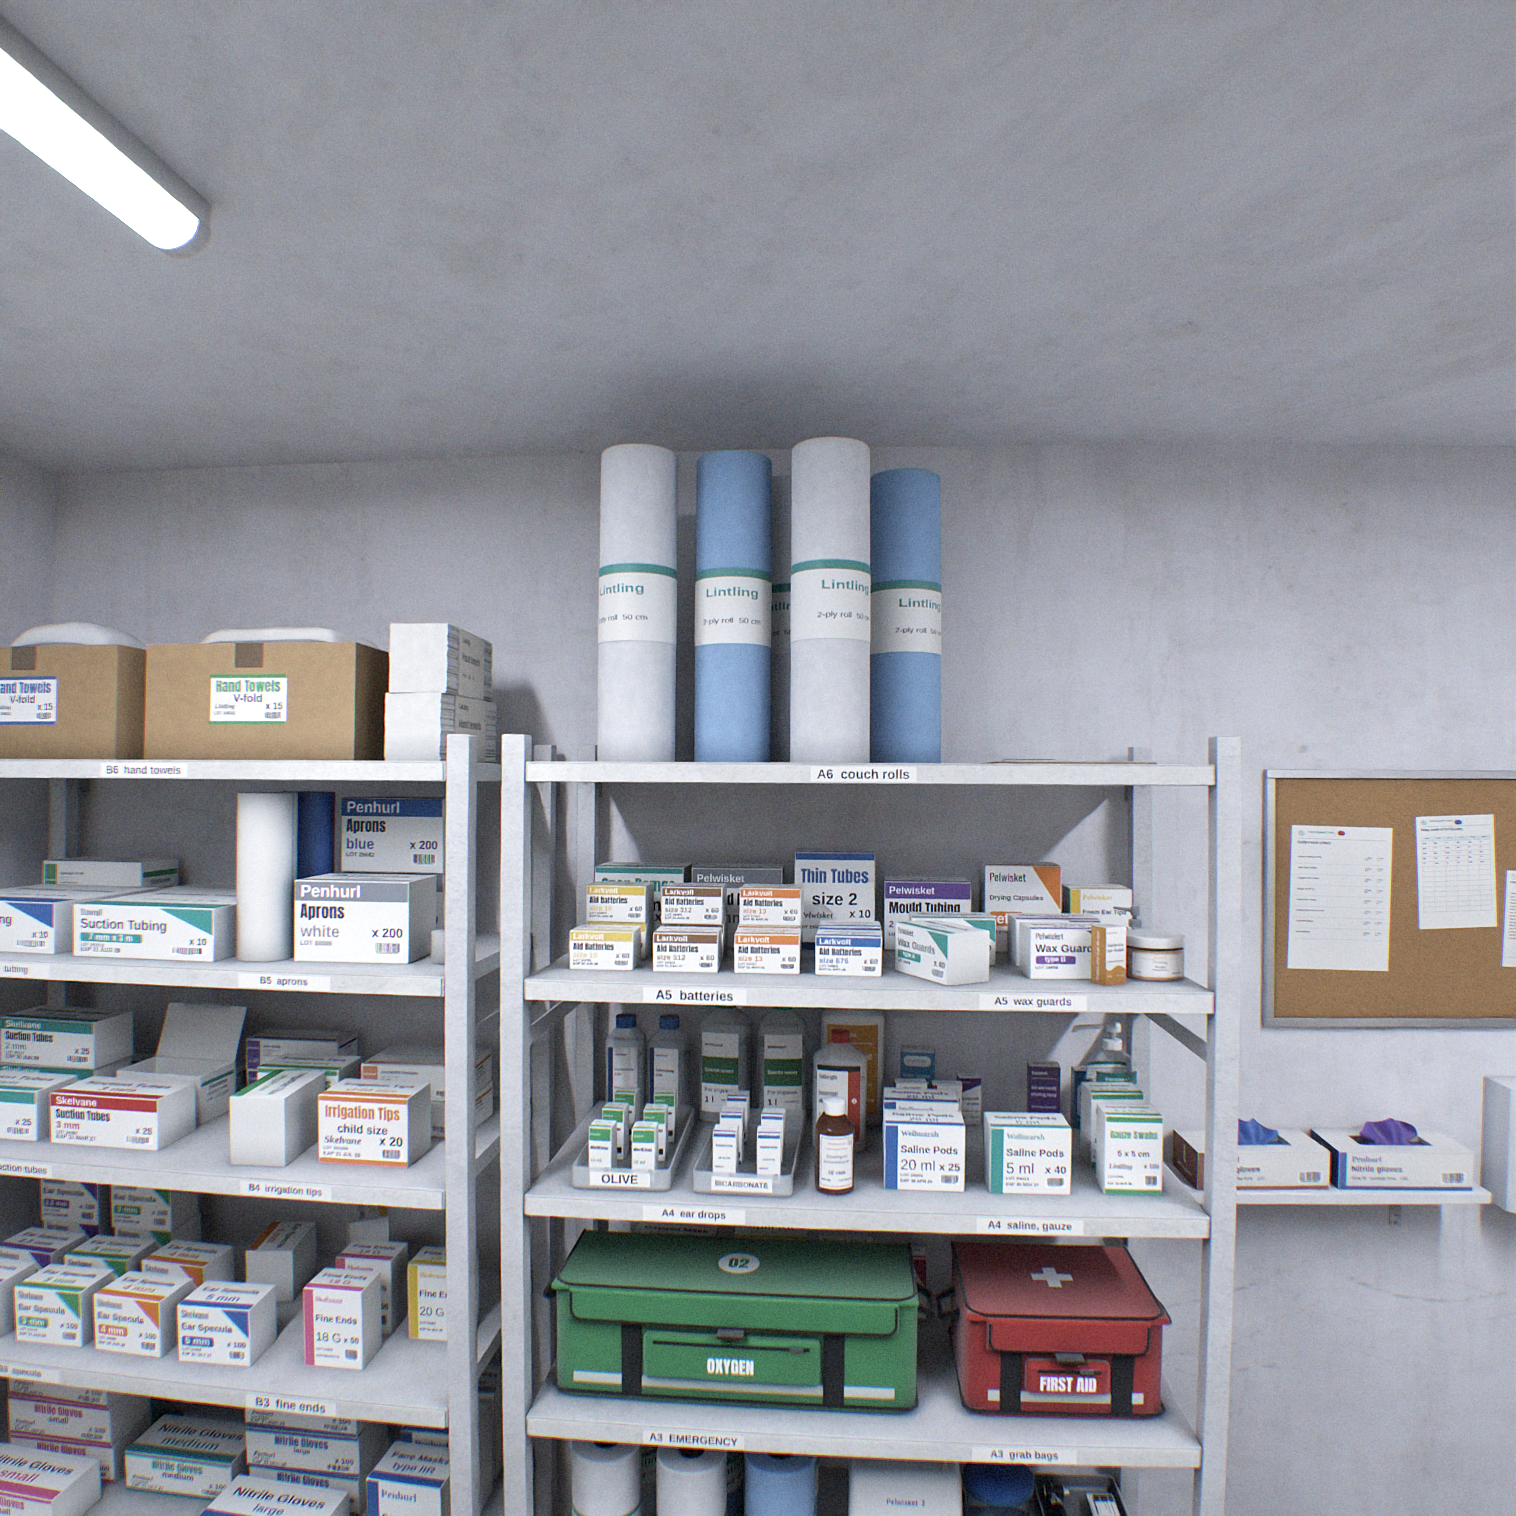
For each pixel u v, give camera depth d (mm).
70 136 867
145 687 1639
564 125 951
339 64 856
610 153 997
